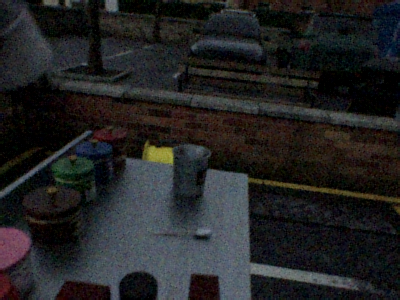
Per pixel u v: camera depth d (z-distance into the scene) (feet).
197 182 2.930
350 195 9.500
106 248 2.269
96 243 2.307
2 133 9.315
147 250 2.292
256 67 13.411
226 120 9.422
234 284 2.076
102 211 2.675
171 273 2.111
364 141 9.215
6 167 9.043
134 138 10.055
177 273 2.116
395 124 8.899
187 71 13.724
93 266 2.100
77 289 1.697
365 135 9.131
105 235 2.398
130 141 10.120
